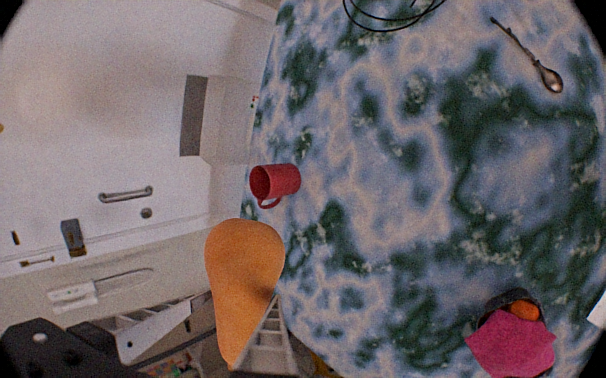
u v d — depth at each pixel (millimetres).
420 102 313
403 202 362
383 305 412
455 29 241
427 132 315
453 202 302
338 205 458
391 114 352
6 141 249
